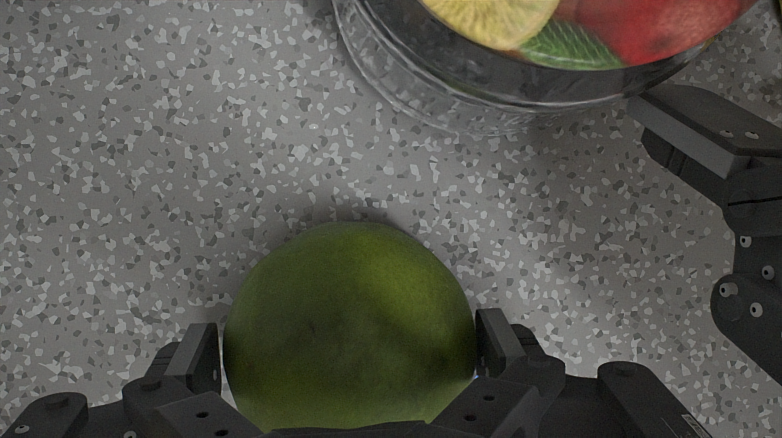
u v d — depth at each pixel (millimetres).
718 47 278
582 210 277
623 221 278
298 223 270
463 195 274
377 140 271
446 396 213
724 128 160
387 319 202
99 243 266
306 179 270
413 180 272
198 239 268
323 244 215
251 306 212
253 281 218
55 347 266
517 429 163
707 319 281
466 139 273
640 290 279
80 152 265
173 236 268
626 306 279
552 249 276
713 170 156
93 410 181
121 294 267
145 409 169
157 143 266
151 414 162
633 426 160
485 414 153
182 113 267
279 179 269
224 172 268
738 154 151
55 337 266
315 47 269
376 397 200
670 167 173
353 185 271
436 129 273
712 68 278
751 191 145
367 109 271
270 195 269
